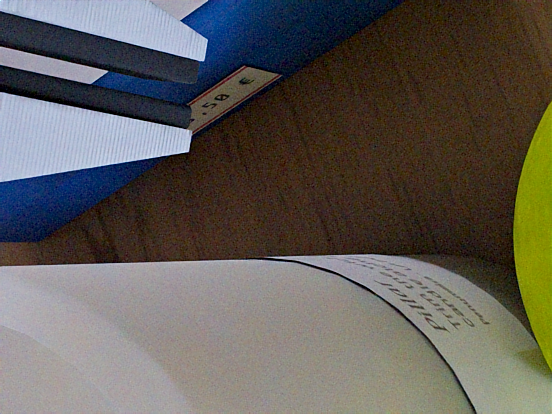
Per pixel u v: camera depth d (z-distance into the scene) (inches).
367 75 10.04
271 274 6.35
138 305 4.95
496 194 9.54
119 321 4.67
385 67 9.97
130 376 4.50
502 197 9.52
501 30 9.55
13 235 10.95
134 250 11.00
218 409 4.59
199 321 5.09
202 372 4.70
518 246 7.10
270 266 6.62
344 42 10.14
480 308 7.71
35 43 3.76
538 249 6.81
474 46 9.64
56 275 5.02
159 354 4.61
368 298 6.64
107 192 10.99
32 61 8.95
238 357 5.00
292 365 5.29
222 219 10.61
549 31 9.38
